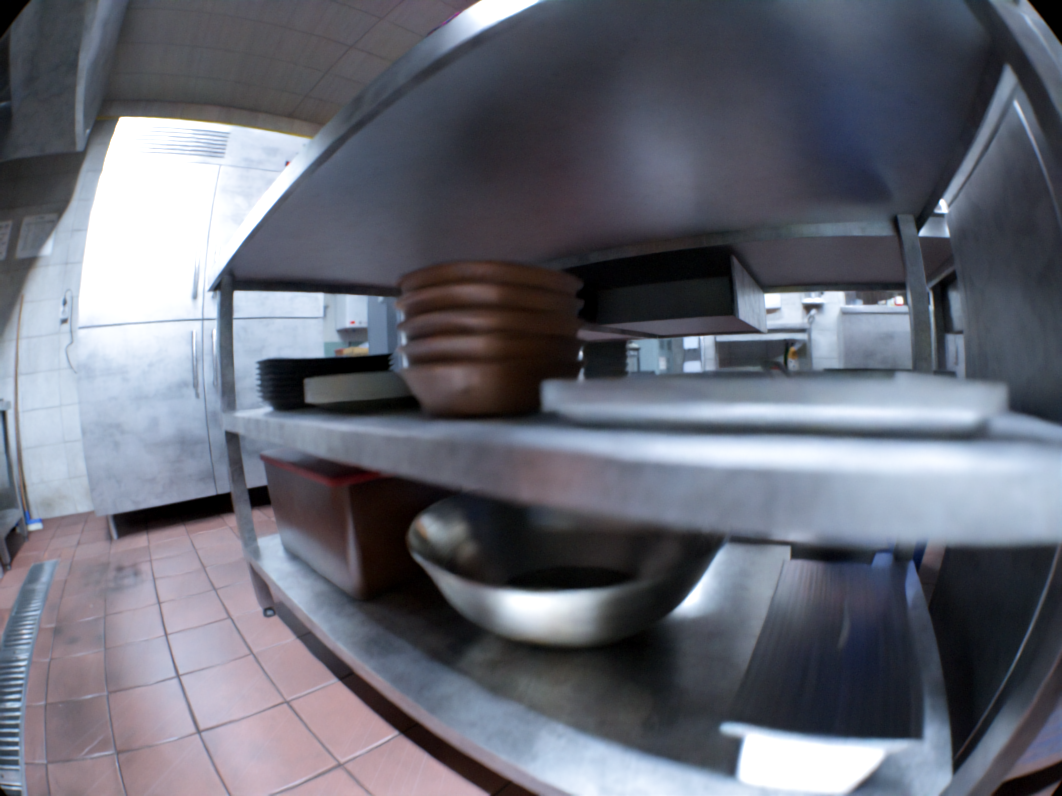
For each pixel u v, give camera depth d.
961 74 0.113
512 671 0.462
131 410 1.169
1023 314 0.199
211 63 1.298
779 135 0.356
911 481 0.125
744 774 0.230
